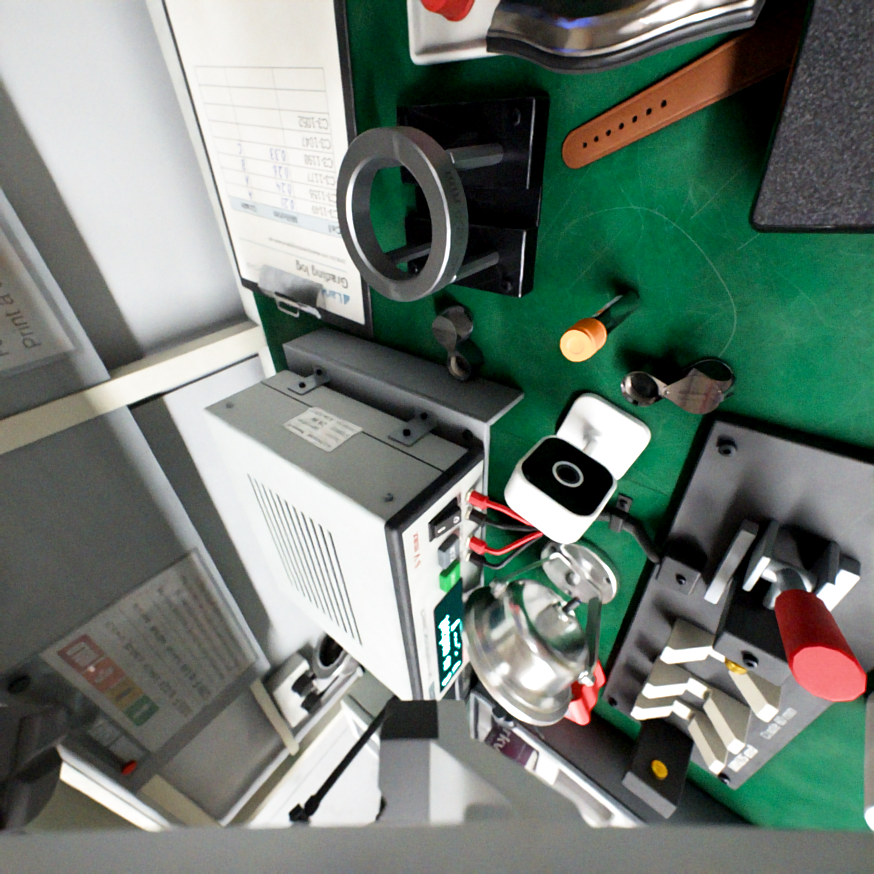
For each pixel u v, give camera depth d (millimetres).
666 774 377
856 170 145
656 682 358
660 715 390
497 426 381
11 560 446
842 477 226
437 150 213
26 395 409
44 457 436
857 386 214
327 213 378
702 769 435
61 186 416
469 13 237
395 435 334
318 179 365
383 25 273
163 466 582
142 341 511
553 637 330
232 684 761
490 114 241
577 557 383
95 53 405
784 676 235
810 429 235
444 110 256
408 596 298
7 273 372
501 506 304
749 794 410
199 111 420
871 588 244
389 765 67
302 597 484
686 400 243
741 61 183
